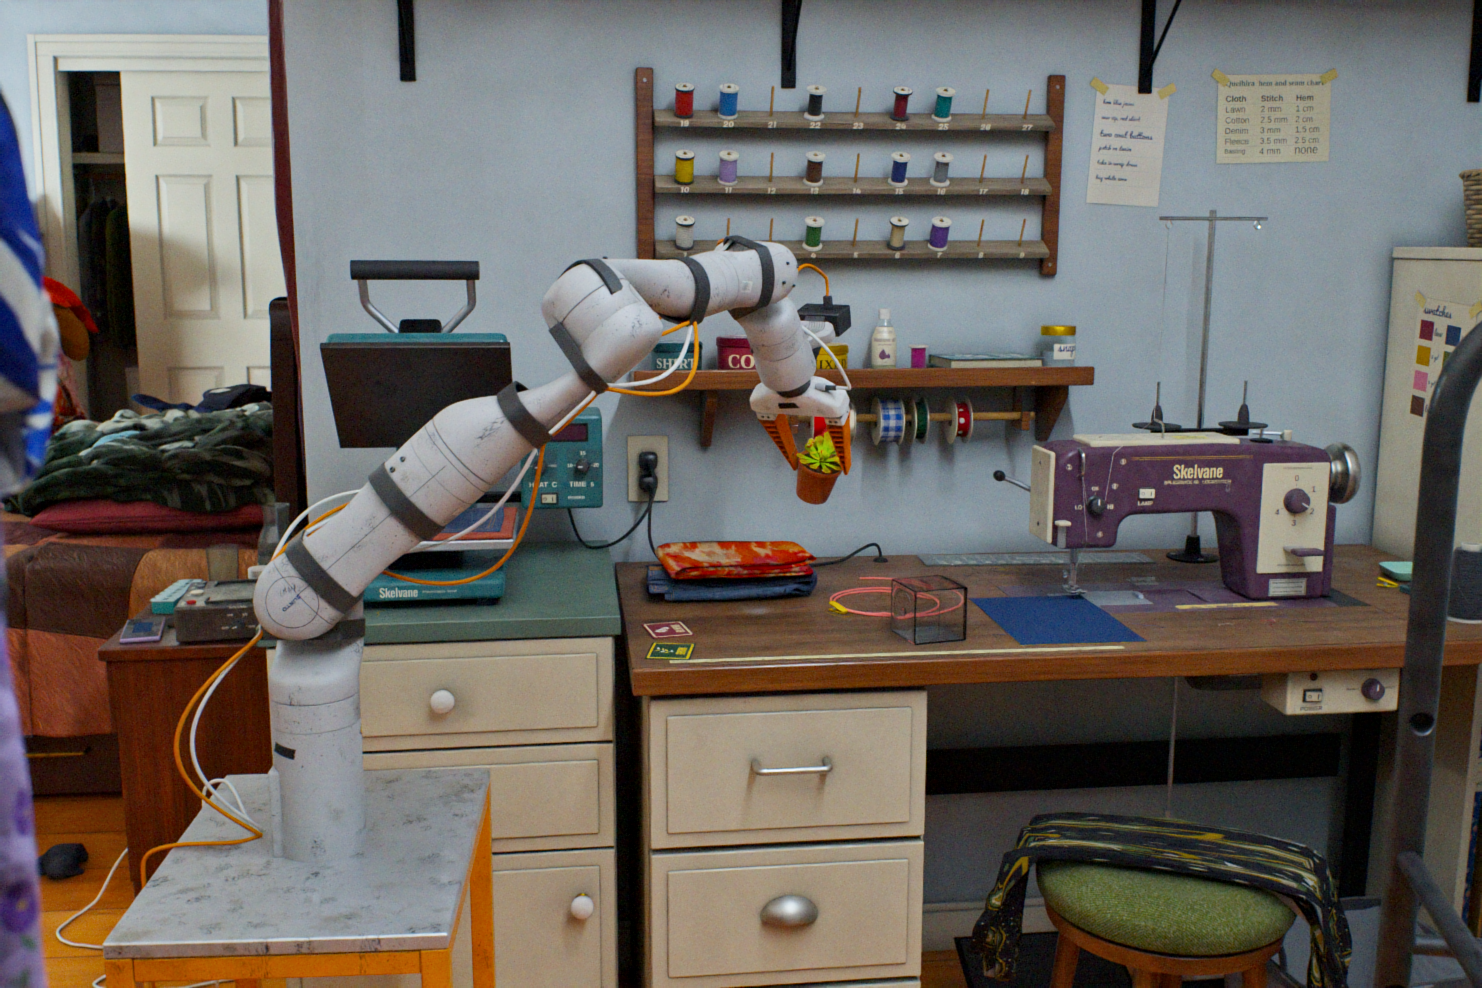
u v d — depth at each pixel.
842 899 1.879
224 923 1.320
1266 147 2.422
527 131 2.257
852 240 2.339
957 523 2.465
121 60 5.611
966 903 2.582
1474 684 2.264
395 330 1.977
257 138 5.753
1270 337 2.482
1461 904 2.325
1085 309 2.430
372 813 1.579
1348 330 2.499
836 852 1.870
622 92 2.267
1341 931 1.856
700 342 2.266
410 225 2.258
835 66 2.304
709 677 1.784
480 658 1.865
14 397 0.470
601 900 1.949
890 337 2.311
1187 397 2.481
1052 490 2.063
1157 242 2.426
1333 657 1.894
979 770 2.474
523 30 2.231
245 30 5.653
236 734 2.624
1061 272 2.413
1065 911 1.787
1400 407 2.455
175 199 5.747
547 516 2.367
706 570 2.100
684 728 1.809
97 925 2.656
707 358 2.357
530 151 2.263
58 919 2.677
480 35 2.223
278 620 1.395
